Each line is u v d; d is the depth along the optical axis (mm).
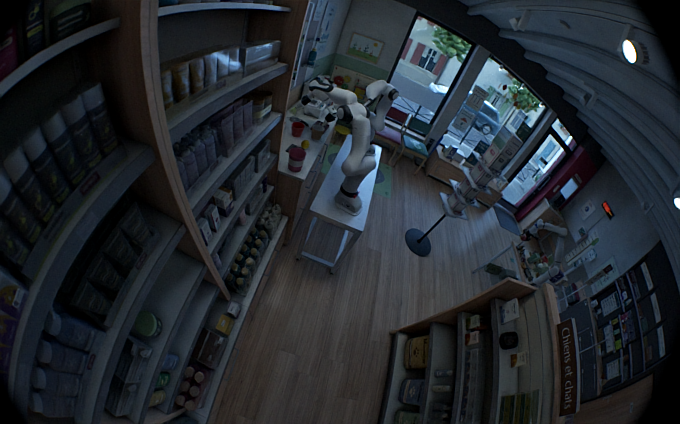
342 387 1365
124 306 337
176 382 593
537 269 1697
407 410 1116
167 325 552
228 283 1133
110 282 300
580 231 2383
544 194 3132
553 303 652
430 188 3401
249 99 820
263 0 512
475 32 1897
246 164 960
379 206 2761
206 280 951
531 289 802
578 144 2178
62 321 141
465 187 1786
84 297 218
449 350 1203
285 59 827
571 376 319
